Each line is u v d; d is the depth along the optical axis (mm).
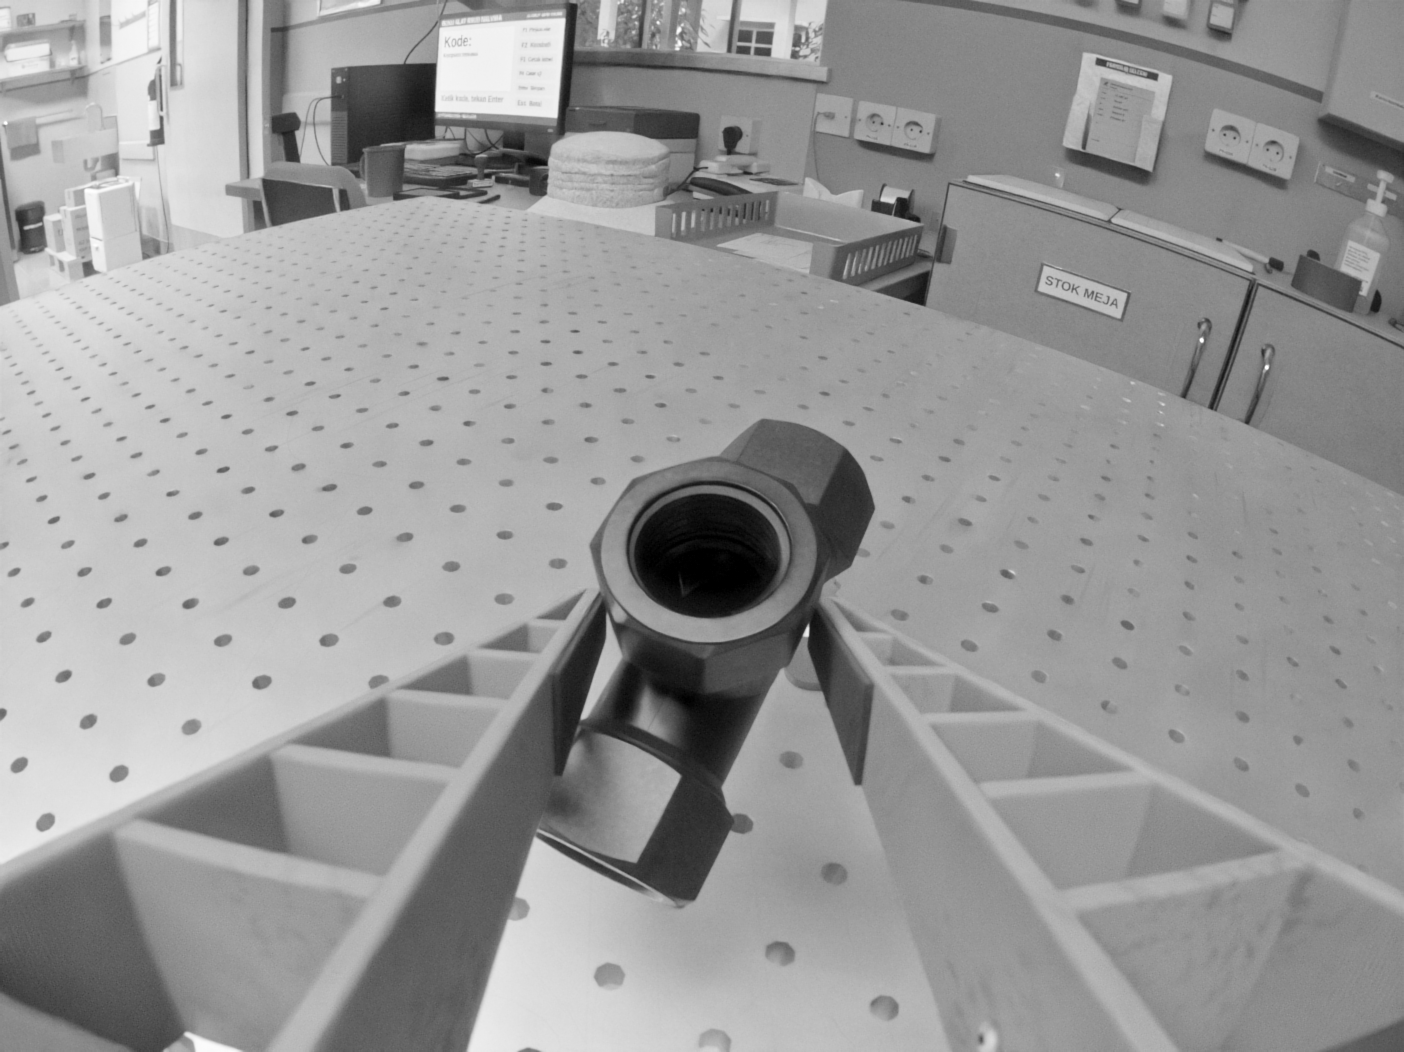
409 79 1673
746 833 168
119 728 158
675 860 99
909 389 418
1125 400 469
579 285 524
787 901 153
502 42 1477
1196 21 966
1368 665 240
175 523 237
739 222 1106
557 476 295
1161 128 1065
